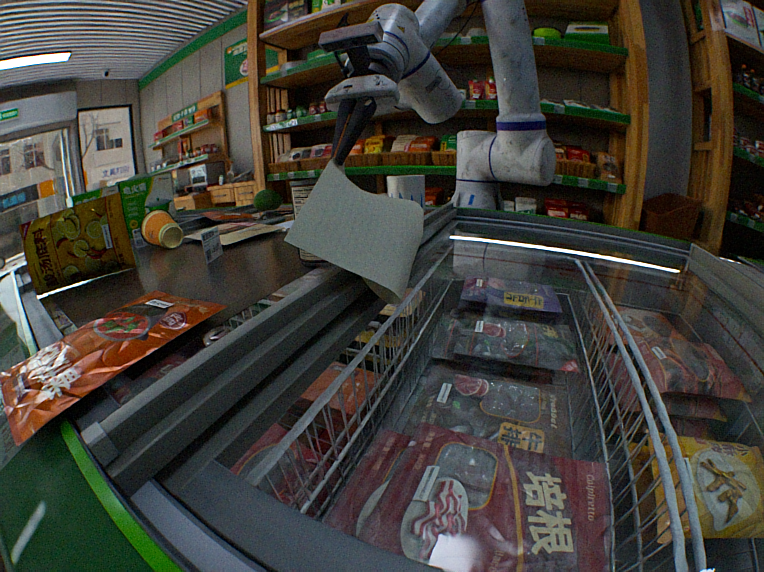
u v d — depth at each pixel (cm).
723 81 66.2
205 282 33.4
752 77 53.3
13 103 134.9
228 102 259.0
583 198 175.6
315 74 187.5
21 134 169.9
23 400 10.8
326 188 29.8
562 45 108.8
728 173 87.7
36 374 13.1
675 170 124.2
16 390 11.5
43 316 26.3
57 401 11.9
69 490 8.4
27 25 68.2
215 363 17.4
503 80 69.2
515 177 84.9
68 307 28.7
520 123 72.9
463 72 173.0
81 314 26.5
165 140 286.4
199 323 24.1
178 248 52.0
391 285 28.3
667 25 82.0
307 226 26.9
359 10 145.9
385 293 31.4
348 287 29.7
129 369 17.8
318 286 26.5
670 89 103.5
